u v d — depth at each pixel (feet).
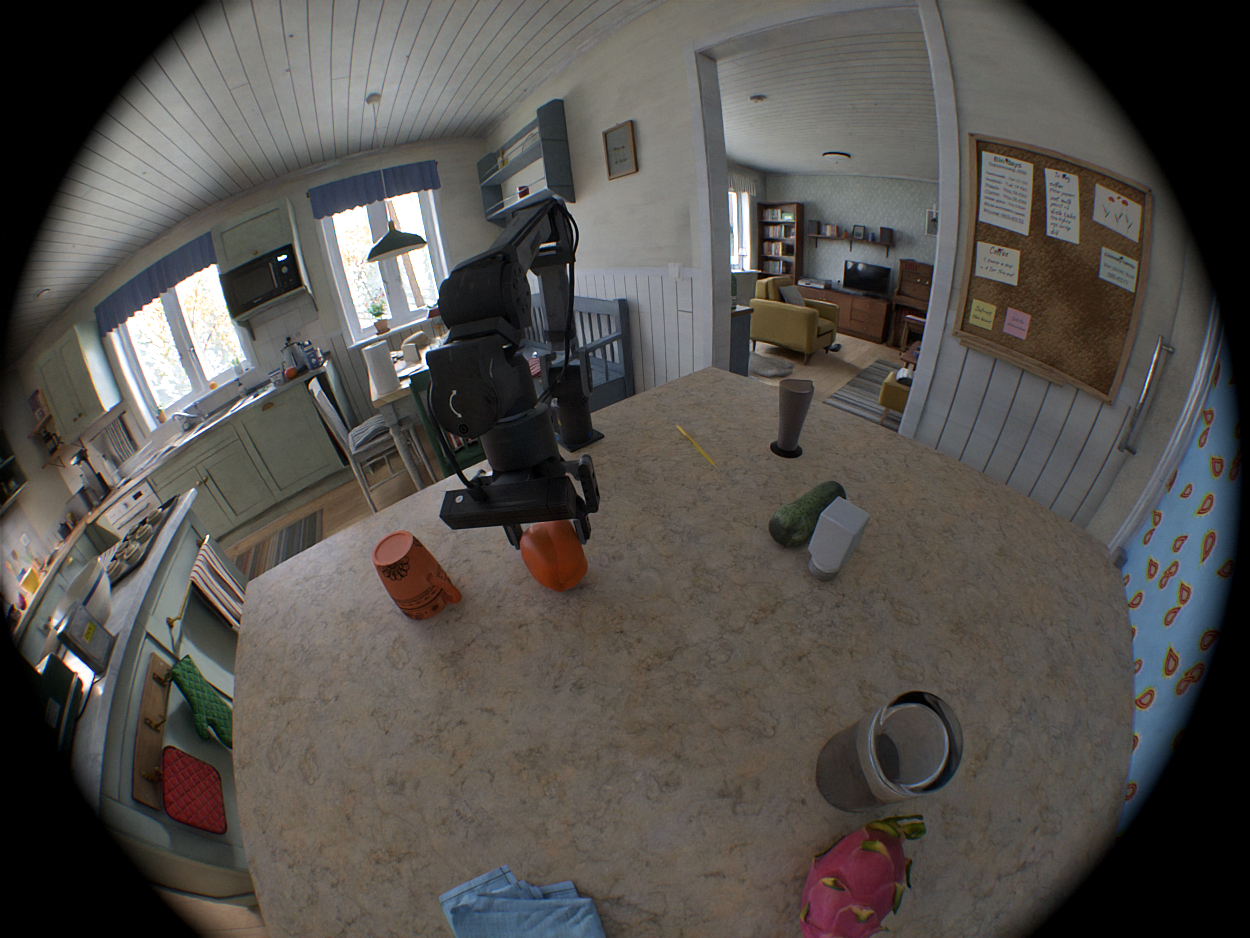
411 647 1.136
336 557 1.556
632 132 3.861
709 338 4.923
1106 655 0.423
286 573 1.453
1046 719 0.444
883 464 1.759
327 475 6.809
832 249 13.265
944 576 1.086
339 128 3.605
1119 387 0.953
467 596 1.341
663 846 0.583
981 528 1.225
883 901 0.226
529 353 8.838
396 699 0.953
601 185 4.968
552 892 0.477
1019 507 1.252
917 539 1.279
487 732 0.881
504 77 3.921
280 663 0.999
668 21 2.248
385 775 0.718
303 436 6.129
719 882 0.475
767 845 0.536
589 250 6.080
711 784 0.713
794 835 0.540
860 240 11.516
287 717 0.806
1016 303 1.629
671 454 2.053
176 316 3.912
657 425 2.354
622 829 0.633
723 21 1.887
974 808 0.378
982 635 0.821
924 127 4.094
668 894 0.466
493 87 4.219
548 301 1.766
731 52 2.316
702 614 1.192
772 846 0.530
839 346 11.901
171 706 0.975
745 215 14.315
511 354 0.951
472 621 1.239
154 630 1.175
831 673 0.915
